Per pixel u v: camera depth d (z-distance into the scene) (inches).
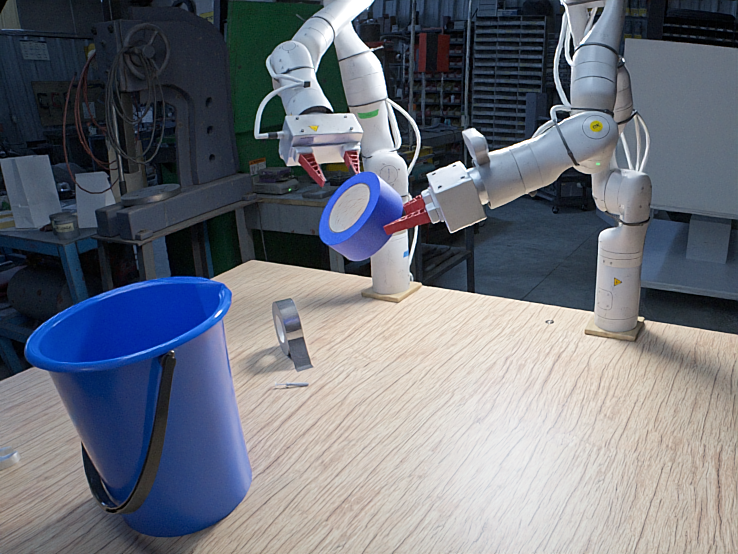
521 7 257.25
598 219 222.10
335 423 33.88
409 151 115.49
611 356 45.58
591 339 48.05
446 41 180.62
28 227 63.83
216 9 283.33
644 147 123.31
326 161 32.53
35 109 249.95
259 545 23.78
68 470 24.79
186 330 27.17
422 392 38.32
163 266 147.15
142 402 19.72
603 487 31.29
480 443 33.86
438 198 28.30
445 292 54.83
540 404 38.41
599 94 31.99
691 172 123.71
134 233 58.24
